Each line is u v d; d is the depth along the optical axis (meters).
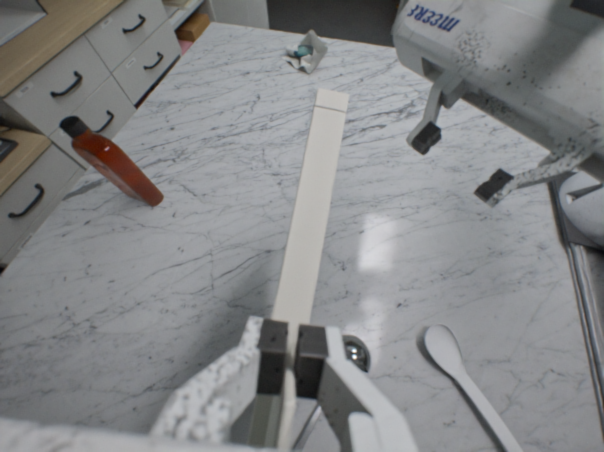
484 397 0.375
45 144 0.859
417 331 0.438
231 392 0.064
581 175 0.512
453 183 0.581
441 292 0.468
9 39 0.839
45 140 0.856
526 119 0.151
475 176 0.590
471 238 0.518
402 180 0.586
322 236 0.129
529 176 0.134
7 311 0.455
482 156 0.618
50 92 0.876
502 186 0.140
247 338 0.076
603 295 0.464
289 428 0.060
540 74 0.127
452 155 0.620
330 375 0.071
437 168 0.601
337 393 0.068
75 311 0.455
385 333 0.437
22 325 0.444
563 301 0.459
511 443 0.349
